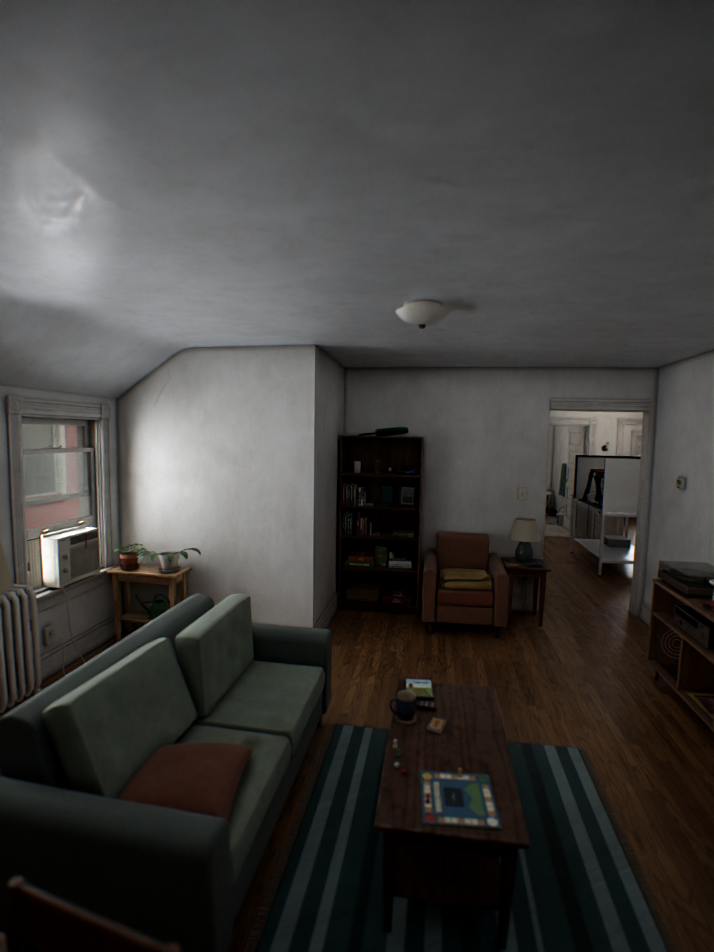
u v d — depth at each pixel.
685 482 3.893
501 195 1.364
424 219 1.534
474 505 4.827
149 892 1.318
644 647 3.965
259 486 3.878
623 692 3.242
